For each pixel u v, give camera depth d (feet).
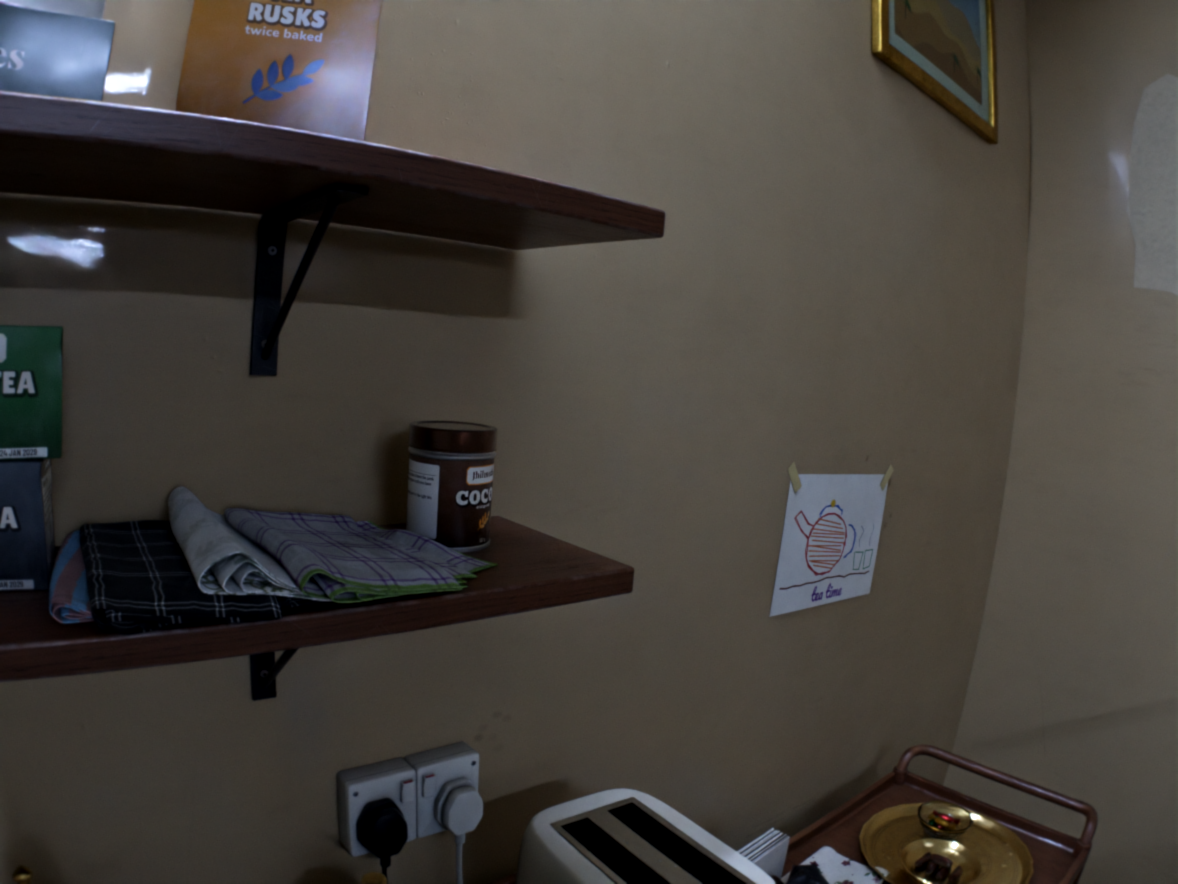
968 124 4.317
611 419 2.760
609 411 2.748
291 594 1.455
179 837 1.922
